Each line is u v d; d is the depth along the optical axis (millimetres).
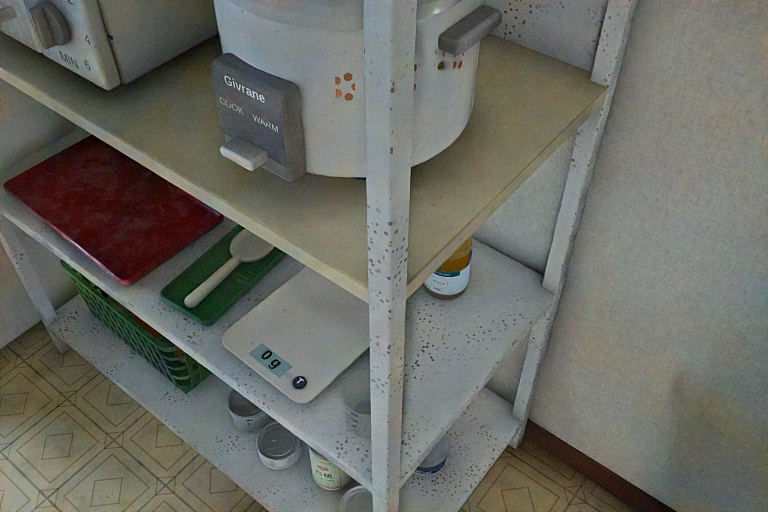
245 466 1310
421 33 609
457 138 787
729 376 1037
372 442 824
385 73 474
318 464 1227
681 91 838
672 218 945
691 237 943
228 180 741
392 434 797
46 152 1345
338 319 1055
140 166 1311
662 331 1068
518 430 1378
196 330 1065
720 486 1182
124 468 1417
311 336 1035
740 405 1056
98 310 1474
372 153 529
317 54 607
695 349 1048
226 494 1380
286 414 970
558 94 842
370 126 514
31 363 1584
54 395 1529
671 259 984
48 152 1345
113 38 791
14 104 1339
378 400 754
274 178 743
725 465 1147
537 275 1136
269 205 716
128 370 1451
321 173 700
